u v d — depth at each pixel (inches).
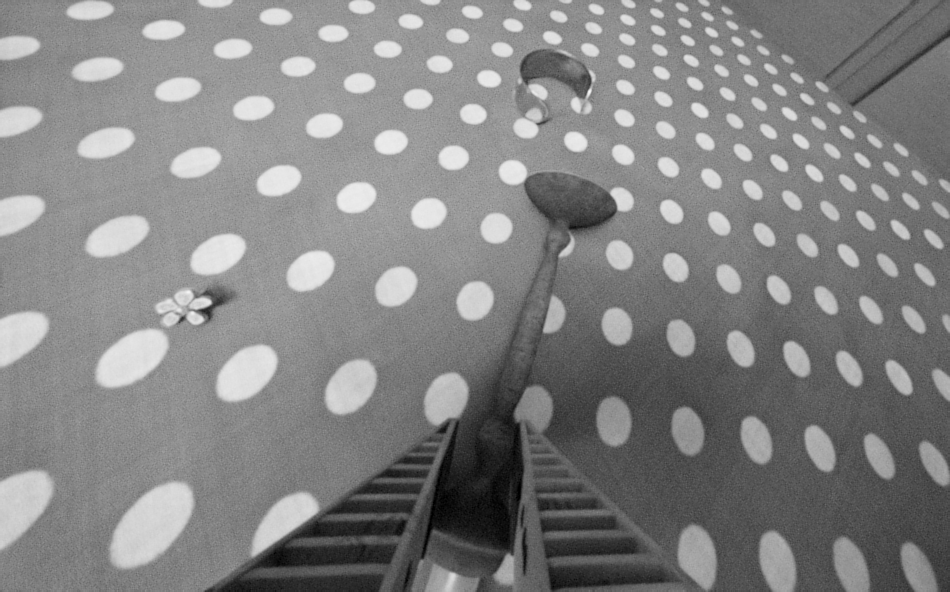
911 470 7.80
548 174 7.43
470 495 4.81
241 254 6.57
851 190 13.59
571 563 2.76
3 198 6.05
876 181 14.50
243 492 4.91
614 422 6.70
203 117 7.91
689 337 8.15
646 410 6.98
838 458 7.50
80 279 5.72
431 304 7.00
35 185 6.29
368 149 8.63
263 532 4.75
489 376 6.56
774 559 6.17
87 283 5.72
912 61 57.11
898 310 10.56
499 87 11.30
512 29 13.42
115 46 8.31
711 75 15.77
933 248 12.90
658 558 2.90
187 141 7.50
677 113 13.28
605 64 13.84
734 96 15.26
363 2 11.84
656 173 11.04
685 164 11.69
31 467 4.53
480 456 5.16
